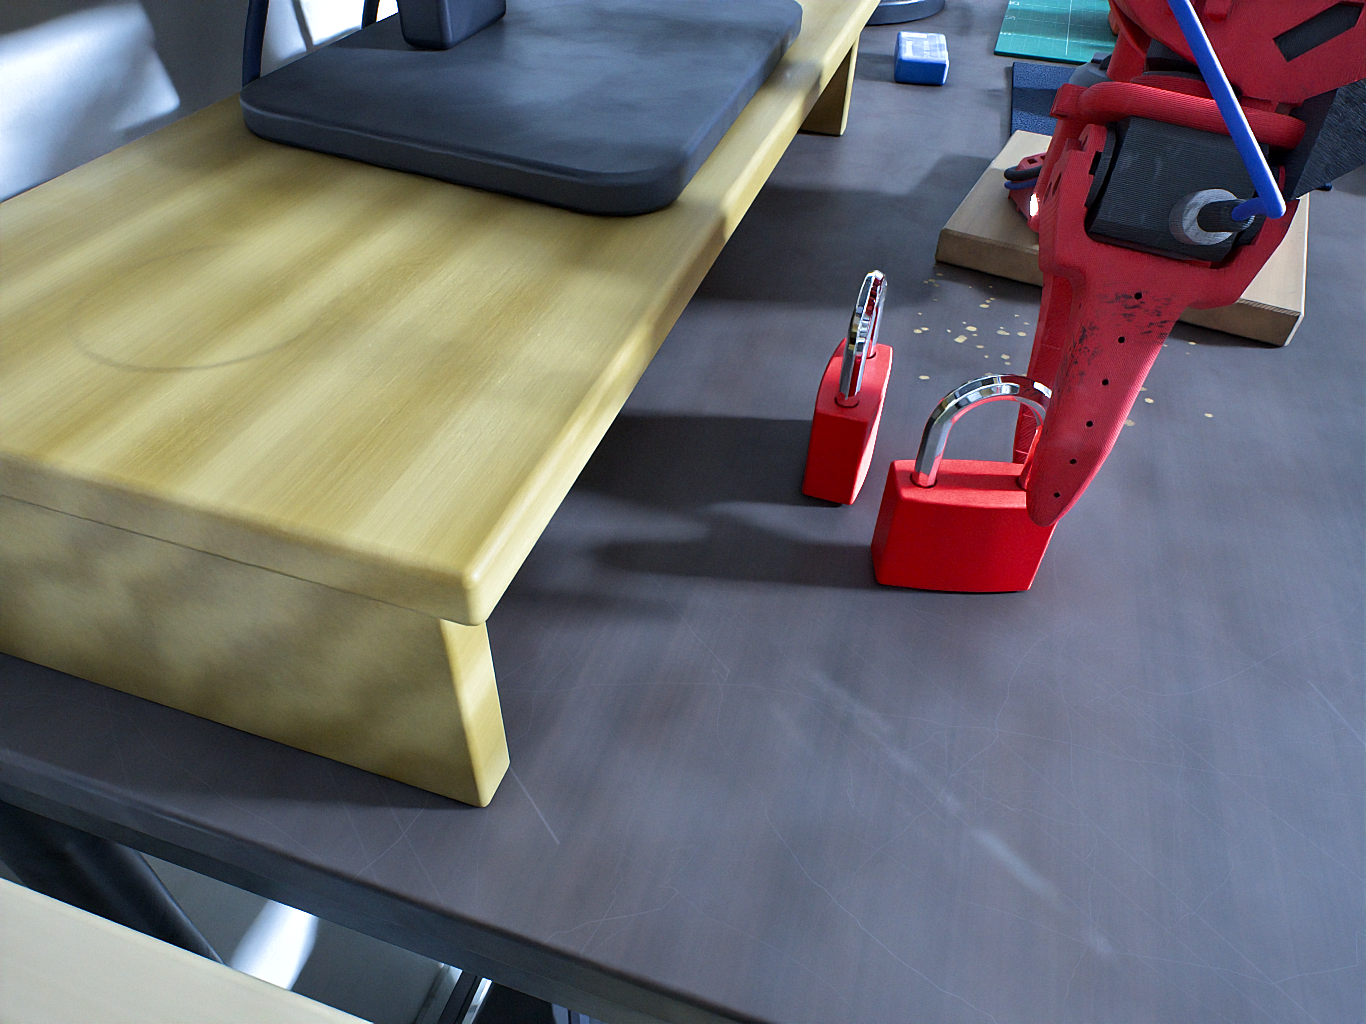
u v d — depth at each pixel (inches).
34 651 9.14
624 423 12.72
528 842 8.09
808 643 9.87
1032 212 9.35
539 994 8.75
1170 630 10.14
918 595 10.44
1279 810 8.53
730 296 15.45
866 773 8.70
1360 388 13.87
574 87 11.61
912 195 18.76
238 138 11.29
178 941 13.80
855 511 11.48
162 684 8.70
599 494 11.59
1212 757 8.94
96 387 7.32
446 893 7.73
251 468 6.62
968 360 14.16
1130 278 8.00
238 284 8.60
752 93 12.61
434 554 6.02
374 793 8.41
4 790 9.93
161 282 8.59
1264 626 10.23
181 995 3.44
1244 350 14.59
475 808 8.32
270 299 8.41
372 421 7.08
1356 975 7.43
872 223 17.72
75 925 3.62
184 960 3.54
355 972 25.36
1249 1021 7.15
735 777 8.63
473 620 6.15
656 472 11.94
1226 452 12.59
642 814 8.32
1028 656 9.82
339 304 8.38
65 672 9.25
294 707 8.14
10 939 3.57
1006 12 29.40
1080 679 9.60
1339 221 18.37
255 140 11.25
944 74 23.79
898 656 9.77
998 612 10.28
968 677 9.58
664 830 8.21
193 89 13.37
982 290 15.84
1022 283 16.07
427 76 11.77
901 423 12.89
